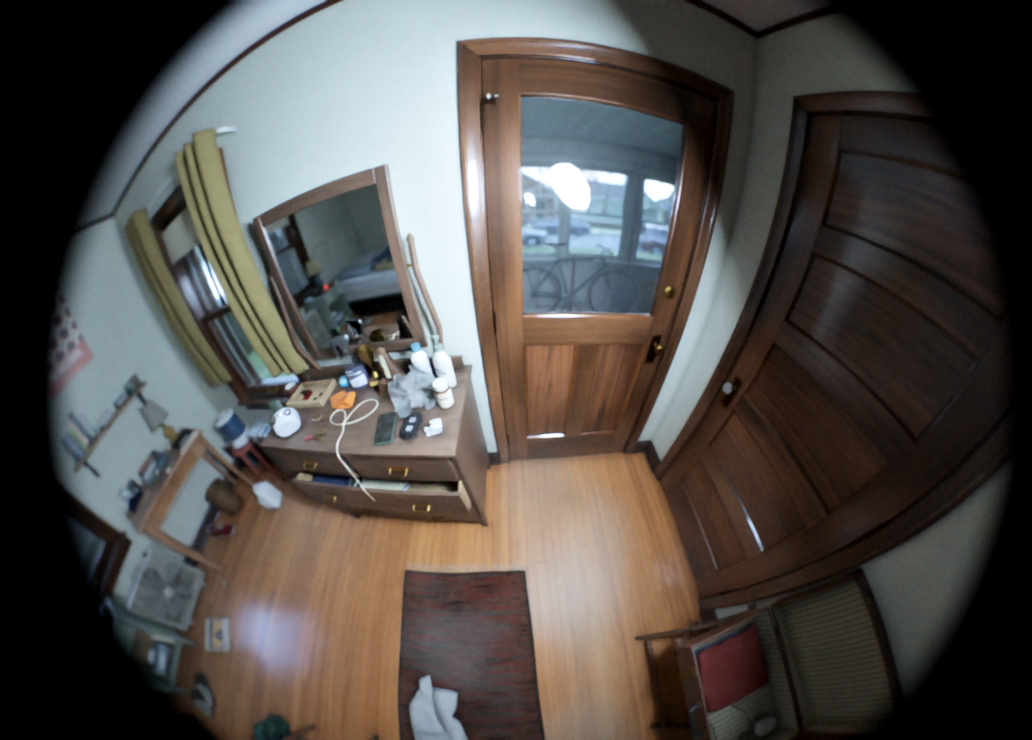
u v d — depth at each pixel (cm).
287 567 91.4
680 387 131.2
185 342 63.4
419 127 48.9
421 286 78.5
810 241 42.6
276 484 133.7
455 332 101.7
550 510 142.4
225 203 36.2
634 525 132.6
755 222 62.3
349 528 121.9
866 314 30.4
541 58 37.2
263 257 62.5
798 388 57.5
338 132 42.6
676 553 116.2
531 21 27.1
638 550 120.6
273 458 123.4
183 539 56.7
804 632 30.7
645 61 34.8
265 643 50.4
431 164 58.1
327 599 85.5
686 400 125.6
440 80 39.1
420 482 108.9
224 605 52.6
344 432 77.9
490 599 101.6
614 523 134.6
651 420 152.7
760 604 55.5
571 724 52.5
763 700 24.6
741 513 79.5
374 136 47.4
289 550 100.0
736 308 83.1
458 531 130.2
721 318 93.2
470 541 126.1
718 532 93.1
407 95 40.5
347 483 95.2
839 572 29.1
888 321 24.0
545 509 142.9
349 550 111.2
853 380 36.3
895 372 23.5
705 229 74.7
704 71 33.5
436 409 88.6
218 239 42.1
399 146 51.9
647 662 73.0
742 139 48.6
